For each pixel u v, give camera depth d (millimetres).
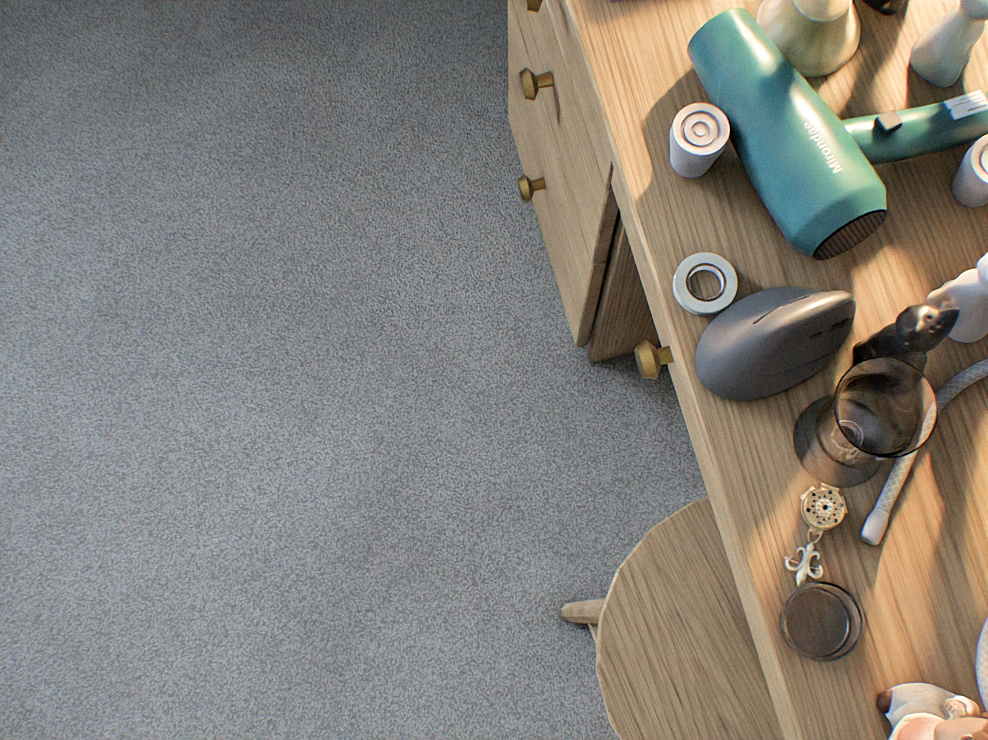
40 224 1766
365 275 1749
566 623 1649
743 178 967
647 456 1694
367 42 1822
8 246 1759
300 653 1642
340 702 1629
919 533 910
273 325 1734
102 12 1833
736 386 909
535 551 1668
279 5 1835
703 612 1206
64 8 1835
